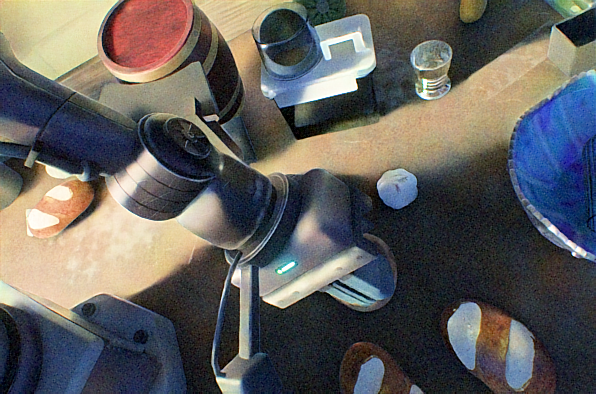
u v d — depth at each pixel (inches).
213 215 9.73
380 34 28.09
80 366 15.37
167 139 8.92
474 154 22.08
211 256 24.12
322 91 21.63
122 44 21.42
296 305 21.22
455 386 17.53
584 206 18.70
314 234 9.89
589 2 22.67
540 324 17.59
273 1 31.26
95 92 32.44
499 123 22.46
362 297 12.61
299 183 11.06
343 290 12.34
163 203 9.41
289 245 10.31
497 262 19.29
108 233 27.31
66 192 27.52
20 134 7.93
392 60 26.74
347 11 30.11
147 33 21.25
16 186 31.76
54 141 8.16
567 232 17.83
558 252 18.66
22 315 16.44
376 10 29.26
